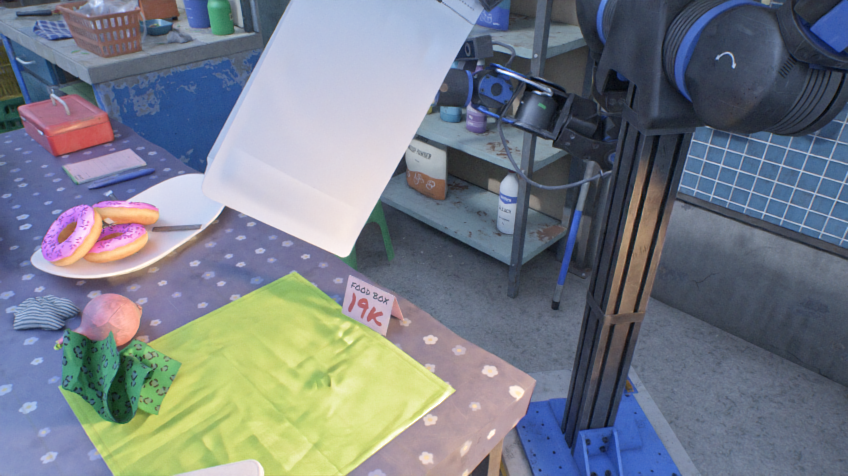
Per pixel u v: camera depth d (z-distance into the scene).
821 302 1.741
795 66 0.473
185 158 2.150
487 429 0.724
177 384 0.766
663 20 0.592
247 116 0.443
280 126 0.452
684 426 1.662
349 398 0.747
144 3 2.215
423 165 2.383
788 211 1.662
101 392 0.723
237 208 0.458
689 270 2.001
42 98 2.437
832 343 1.765
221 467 0.626
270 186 0.462
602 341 0.861
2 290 0.933
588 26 0.783
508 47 0.912
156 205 1.133
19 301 0.910
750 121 0.503
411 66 0.471
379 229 2.544
